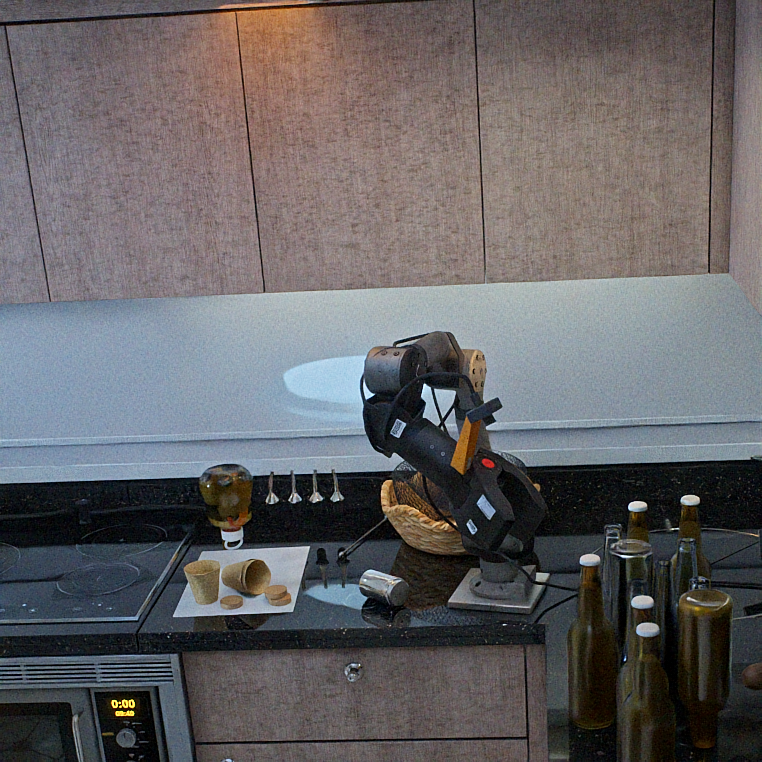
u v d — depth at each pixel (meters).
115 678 2.306
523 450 2.711
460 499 1.813
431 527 2.446
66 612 2.353
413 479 2.674
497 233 2.347
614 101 2.253
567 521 2.639
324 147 2.311
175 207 2.365
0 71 2.296
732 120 2.253
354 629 2.240
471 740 2.325
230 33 2.250
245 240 2.379
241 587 2.370
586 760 1.816
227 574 2.394
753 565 2.391
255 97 2.286
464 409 2.081
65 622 2.326
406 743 2.334
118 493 2.787
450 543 2.468
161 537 2.666
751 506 2.659
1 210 2.386
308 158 2.319
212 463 2.761
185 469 2.770
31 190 2.370
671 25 2.203
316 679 2.297
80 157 2.343
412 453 1.828
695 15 2.195
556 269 2.365
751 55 2.048
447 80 2.257
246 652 2.286
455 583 2.389
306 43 2.249
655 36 2.211
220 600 2.350
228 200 2.355
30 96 2.309
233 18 2.241
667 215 2.318
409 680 2.287
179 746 2.349
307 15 2.232
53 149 2.340
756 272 2.059
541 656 2.254
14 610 2.374
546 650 2.126
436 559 2.496
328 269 2.390
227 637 2.260
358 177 2.326
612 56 2.227
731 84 2.231
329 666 2.286
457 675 2.277
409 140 2.297
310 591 2.392
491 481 1.780
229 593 2.402
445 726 2.316
